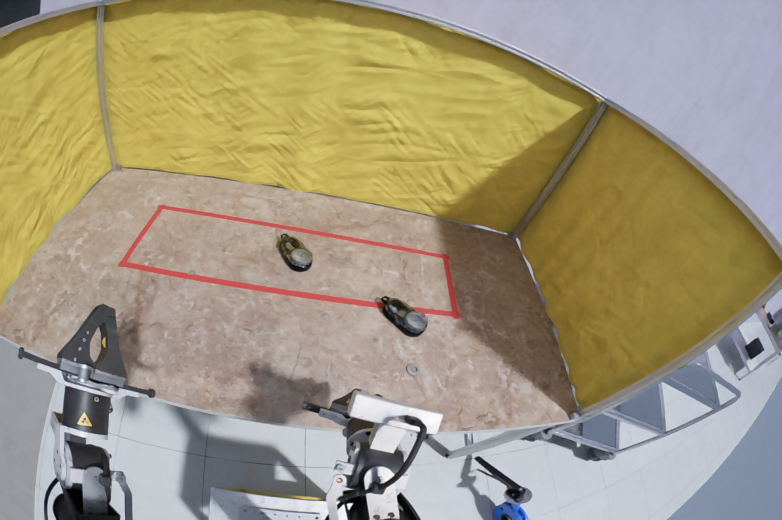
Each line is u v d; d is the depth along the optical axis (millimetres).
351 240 906
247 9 546
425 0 615
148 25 509
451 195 1039
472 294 888
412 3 622
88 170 707
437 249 985
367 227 966
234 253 754
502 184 1011
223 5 525
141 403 978
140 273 623
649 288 575
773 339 1881
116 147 791
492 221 1138
